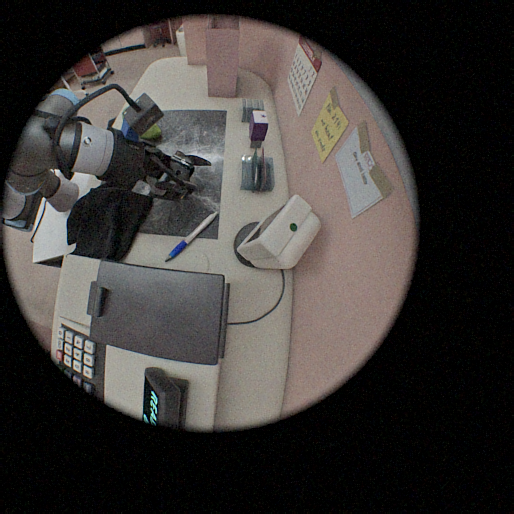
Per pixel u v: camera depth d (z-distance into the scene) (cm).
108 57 228.0
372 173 13.2
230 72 40.7
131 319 20.6
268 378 25.2
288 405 21.1
